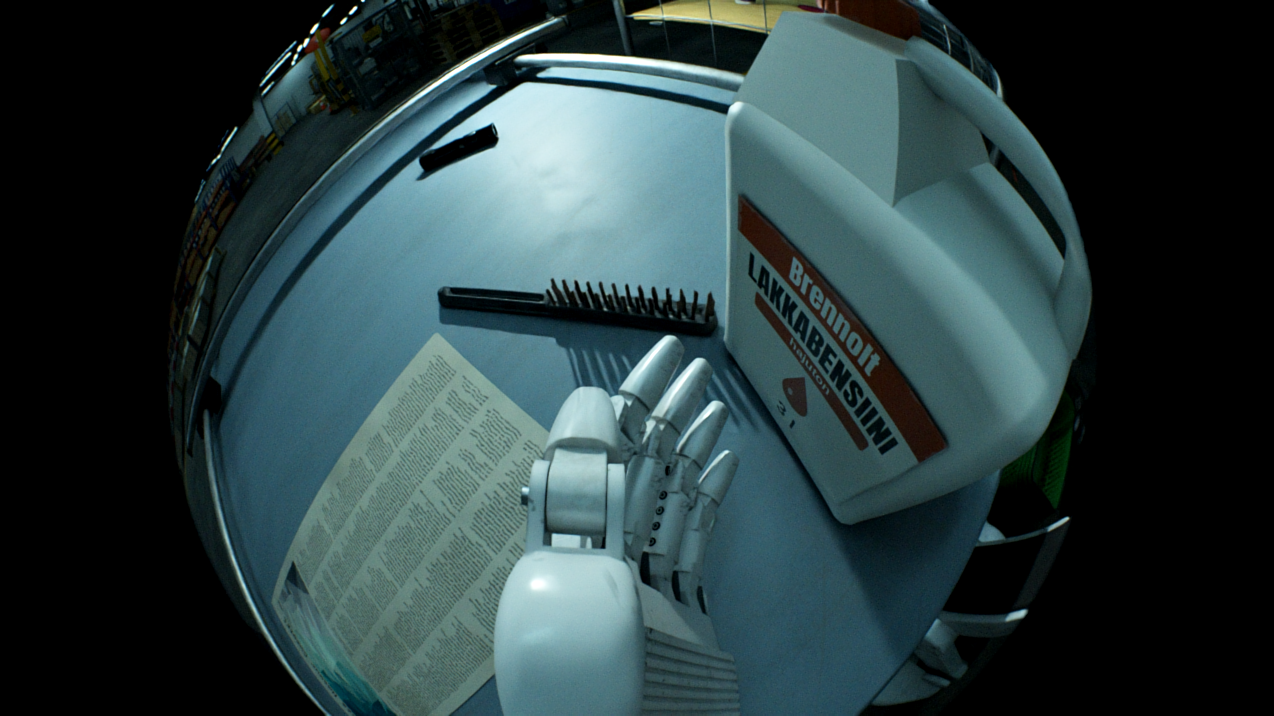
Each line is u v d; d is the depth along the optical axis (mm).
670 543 133
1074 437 640
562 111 500
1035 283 64
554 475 57
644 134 428
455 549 248
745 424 255
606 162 412
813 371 159
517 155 460
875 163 85
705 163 383
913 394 98
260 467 321
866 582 191
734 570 215
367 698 182
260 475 316
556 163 431
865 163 87
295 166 4266
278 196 3718
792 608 196
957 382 79
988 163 88
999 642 451
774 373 204
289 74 8237
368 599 235
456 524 257
